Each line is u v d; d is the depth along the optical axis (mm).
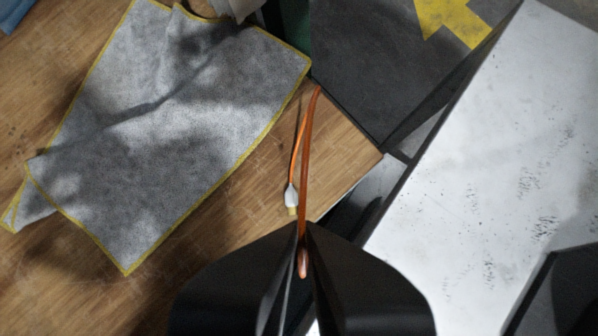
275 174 309
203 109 294
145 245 304
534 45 285
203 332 66
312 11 1212
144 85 324
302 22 532
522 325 248
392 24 1185
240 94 313
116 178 305
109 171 301
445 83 441
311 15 1210
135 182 310
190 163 311
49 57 342
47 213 309
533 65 283
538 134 275
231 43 307
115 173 304
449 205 272
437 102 498
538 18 288
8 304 310
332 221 975
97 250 311
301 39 578
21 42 347
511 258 263
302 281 941
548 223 265
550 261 256
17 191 324
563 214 265
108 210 311
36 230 318
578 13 1144
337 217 959
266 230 303
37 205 305
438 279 265
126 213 310
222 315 67
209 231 306
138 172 309
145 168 309
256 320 66
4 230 320
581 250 252
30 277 312
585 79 278
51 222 318
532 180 270
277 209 305
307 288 938
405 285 75
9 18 346
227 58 301
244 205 307
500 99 281
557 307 248
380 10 1195
